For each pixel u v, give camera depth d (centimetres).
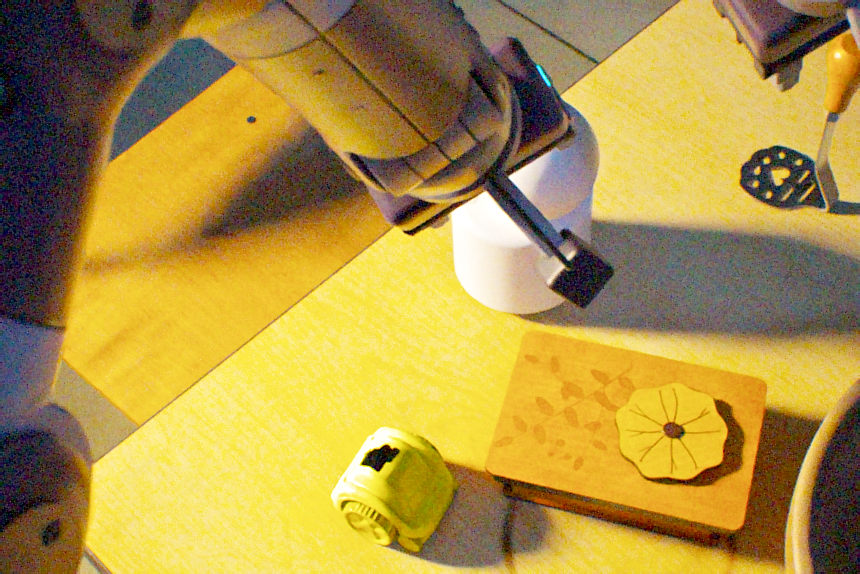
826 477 78.6
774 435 91.5
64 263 33.6
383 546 88.3
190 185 143.0
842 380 93.5
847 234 100.0
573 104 107.8
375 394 94.4
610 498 85.2
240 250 138.2
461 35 53.3
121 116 209.0
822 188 99.5
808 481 75.3
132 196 142.5
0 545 33.8
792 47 68.8
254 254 137.9
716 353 95.1
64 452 36.1
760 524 88.1
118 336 133.1
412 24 47.7
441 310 97.9
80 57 30.4
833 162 103.6
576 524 88.6
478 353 95.9
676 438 86.7
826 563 77.7
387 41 46.5
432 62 50.3
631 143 105.4
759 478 89.8
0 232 31.5
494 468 86.6
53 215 32.4
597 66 109.9
